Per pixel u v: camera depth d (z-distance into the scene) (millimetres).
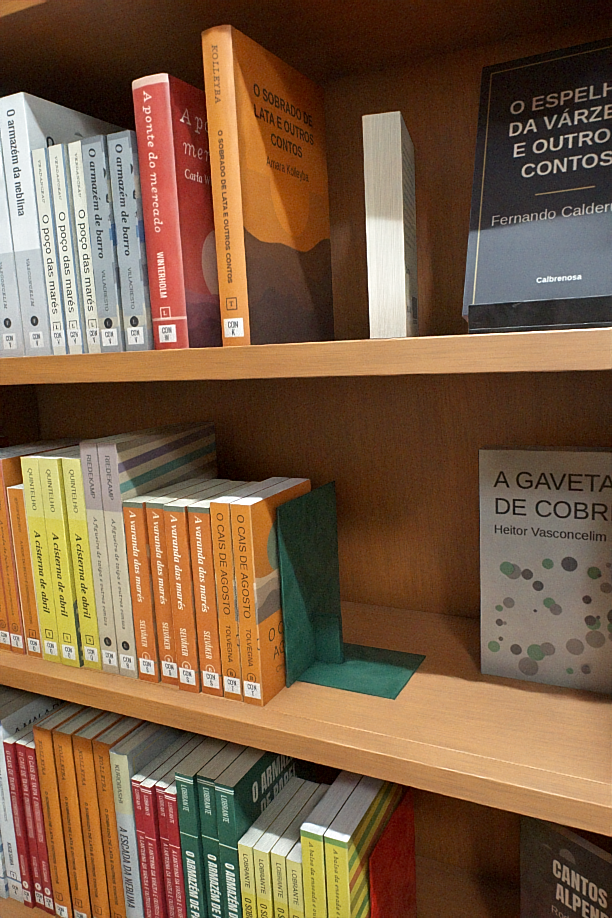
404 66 714
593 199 510
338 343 490
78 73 698
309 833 609
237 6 576
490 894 798
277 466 861
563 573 603
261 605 602
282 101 591
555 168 527
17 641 742
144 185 581
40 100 633
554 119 533
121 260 600
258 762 683
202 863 681
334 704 609
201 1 565
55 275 634
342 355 490
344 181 763
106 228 597
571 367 425
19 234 645
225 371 536
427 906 786
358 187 757
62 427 1012
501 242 539
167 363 559
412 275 636
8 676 717
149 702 633
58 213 621
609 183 507
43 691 696
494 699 604
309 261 644
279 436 853
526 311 504
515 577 622
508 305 509
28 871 803
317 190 654
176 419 918
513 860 808
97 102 781
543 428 713
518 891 801
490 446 630
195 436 745
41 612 717
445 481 768
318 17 603
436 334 746
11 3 568
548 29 650
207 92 534
